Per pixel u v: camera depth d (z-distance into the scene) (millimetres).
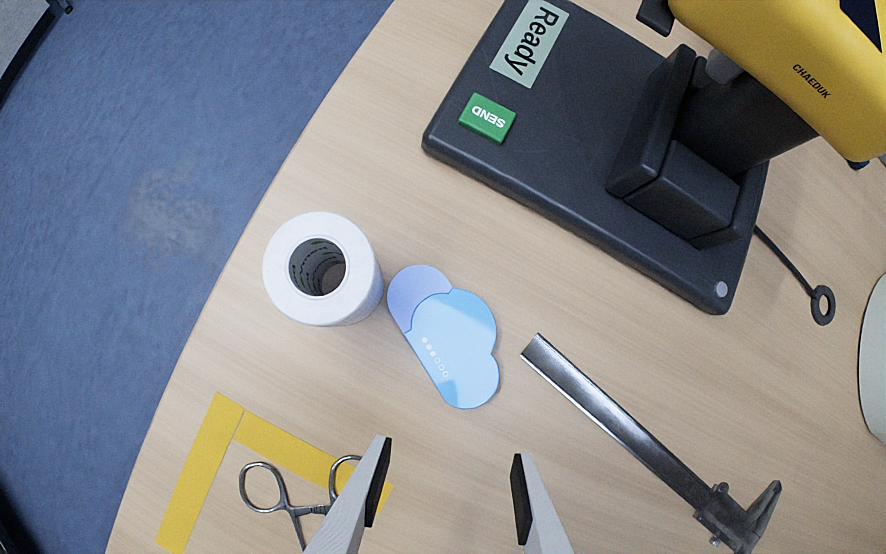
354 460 233
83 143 1062
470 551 233
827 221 280
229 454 227
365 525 107
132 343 1024
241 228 1083
